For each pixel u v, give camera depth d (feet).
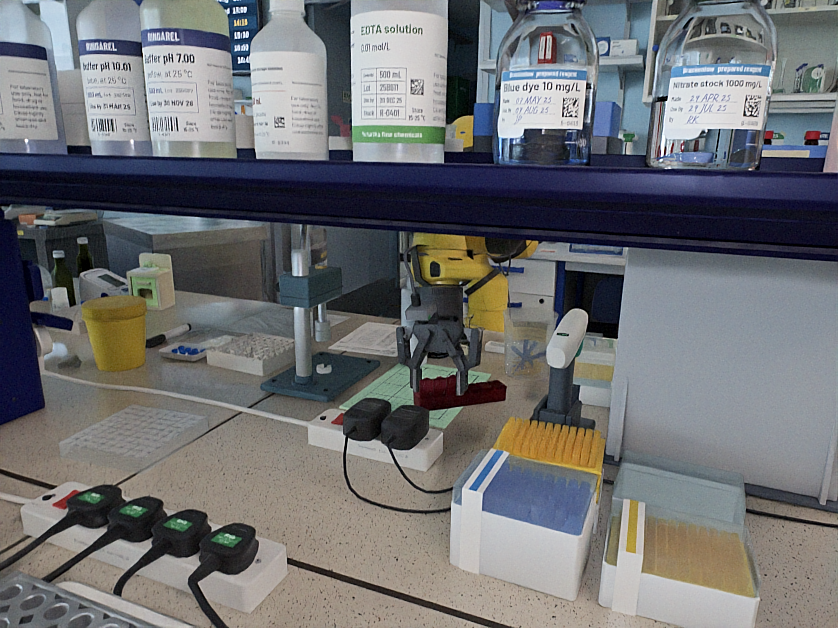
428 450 2.516
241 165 1.462
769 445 2.352
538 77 1.281
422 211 1.558
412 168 1.297
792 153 1.572
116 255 7.249
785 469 2.349
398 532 2.124
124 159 1.599
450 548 1.948
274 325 4.558
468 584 1.874
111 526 1.914
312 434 2.718
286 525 2.153
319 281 3.171
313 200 1.649
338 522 2.175
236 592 1.732
